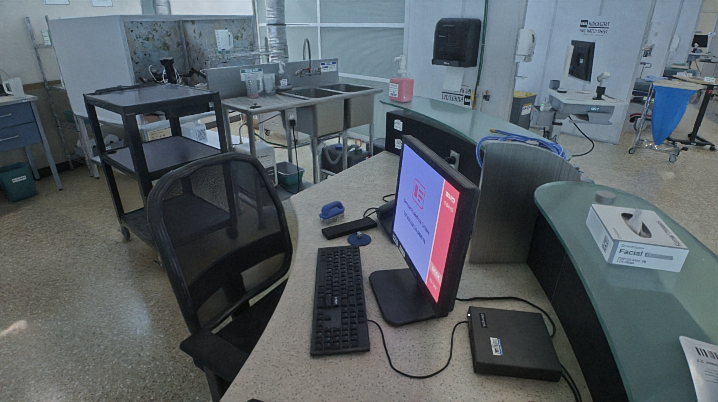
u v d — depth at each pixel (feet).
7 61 11.022
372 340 2.909
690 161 14.543
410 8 12.631
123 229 8.970
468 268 3.772
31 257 8.203
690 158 14.890
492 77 11.389
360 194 5.384
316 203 5.111
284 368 2.661
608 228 2.169
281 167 10.780
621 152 15.458
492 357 2.595
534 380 2.564
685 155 15.241
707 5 36.237
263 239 4.536
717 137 18.015
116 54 9.103
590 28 15.824
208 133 14.804
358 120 10.625
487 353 2.628
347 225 4.436
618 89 15.788
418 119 6.397
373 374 2.621
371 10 14.044
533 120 10.987
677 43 19.676
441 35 11.280
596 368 2.417
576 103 9.798
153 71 11.794
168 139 8.948
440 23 11.234
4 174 10.380
